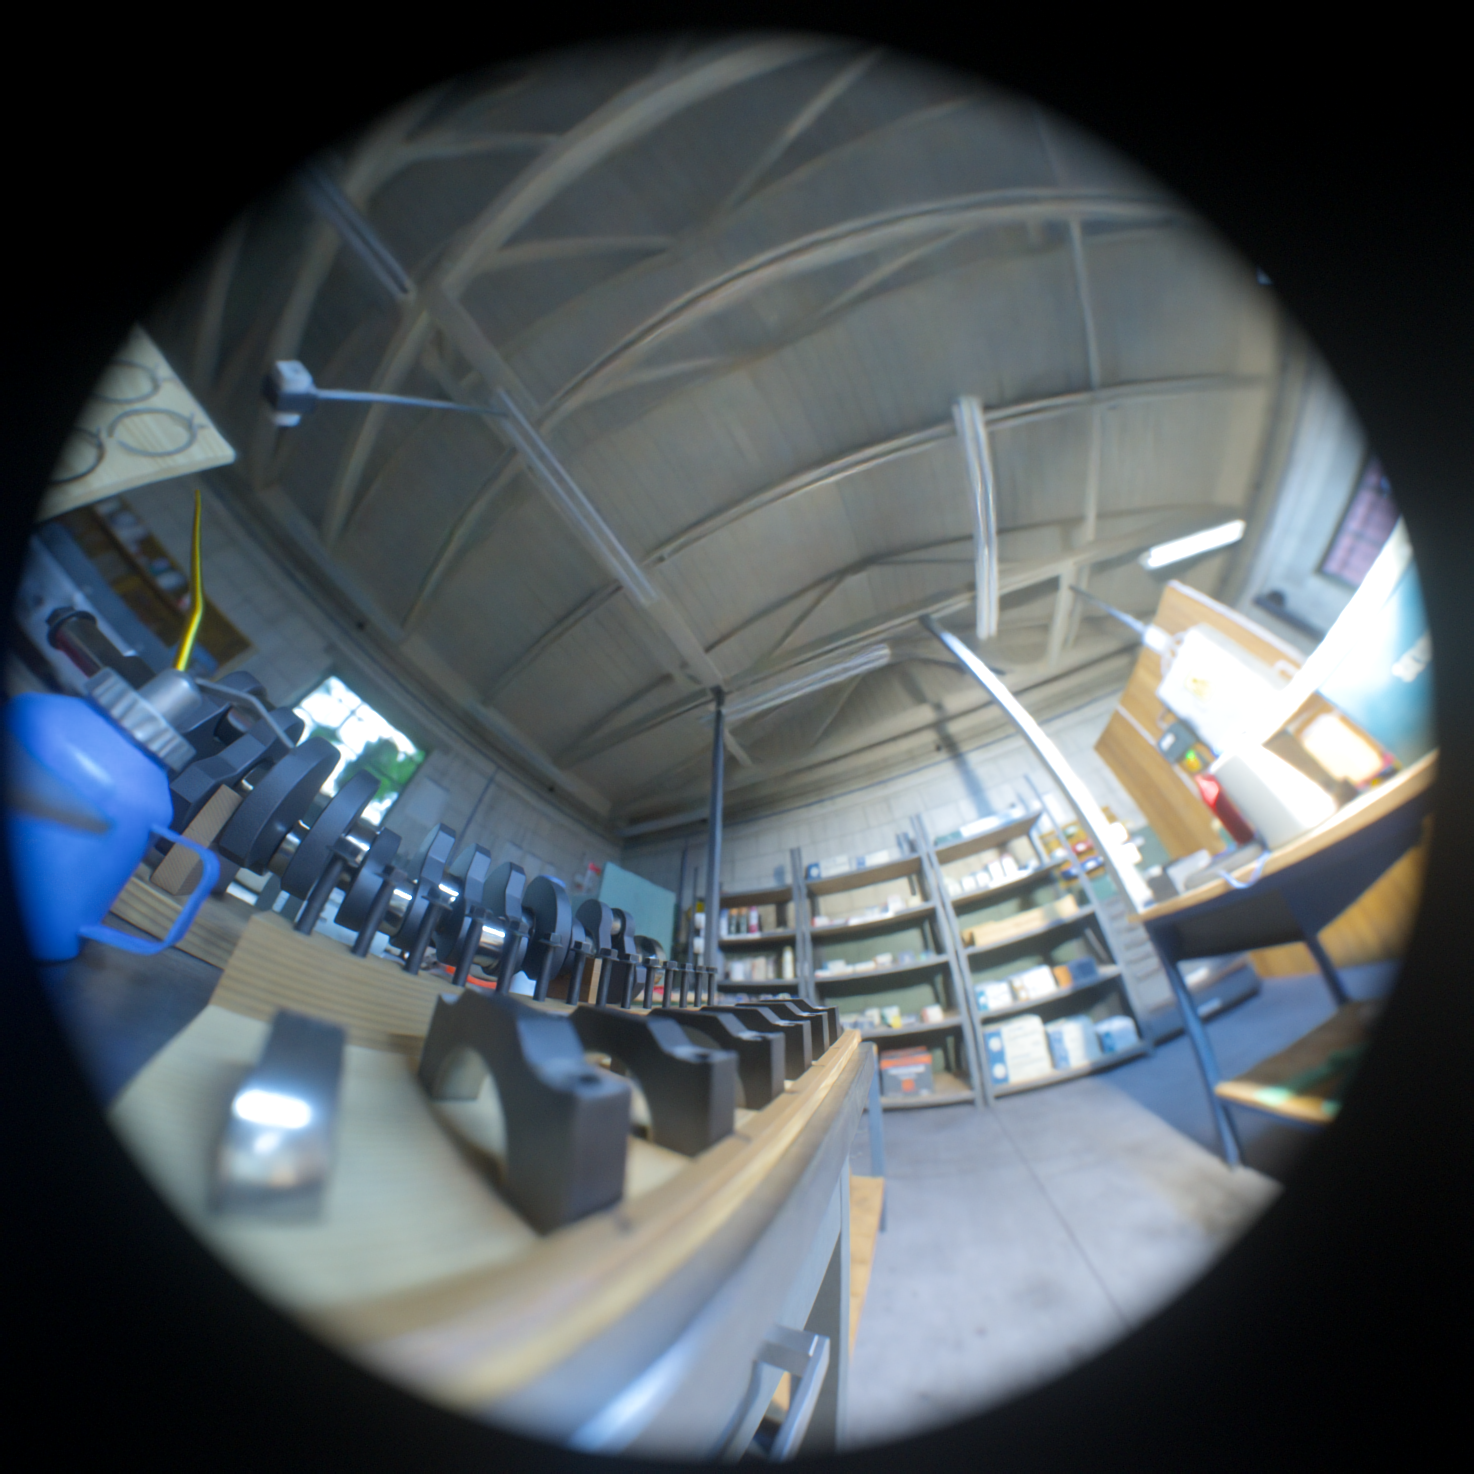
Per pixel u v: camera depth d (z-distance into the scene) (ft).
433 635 7.823
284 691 3.599
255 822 0.236
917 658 12.064
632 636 10.050
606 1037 0.331
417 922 0.494
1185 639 2.010
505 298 2.550
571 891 10.576
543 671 9.919
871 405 5.409
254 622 2.818
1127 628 5.312
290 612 3.695
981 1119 2.018
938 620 10.281
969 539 7.114
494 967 0.643
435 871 0.653
